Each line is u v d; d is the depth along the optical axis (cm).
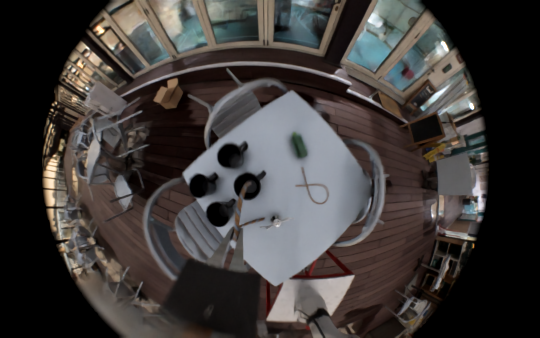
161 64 128.8
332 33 80.6
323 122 52.0
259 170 48.0
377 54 148.6
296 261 40.6
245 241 42.7
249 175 41.5
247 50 124.7
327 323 18.7
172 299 5.5
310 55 123.2
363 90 129.6
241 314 6.2
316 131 51.0
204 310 5.7
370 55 141.2
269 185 46.9
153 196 34.4
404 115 125.5
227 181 47.2
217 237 65.3
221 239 65.8
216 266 11.9
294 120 52.0
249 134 50.8
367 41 165.0
